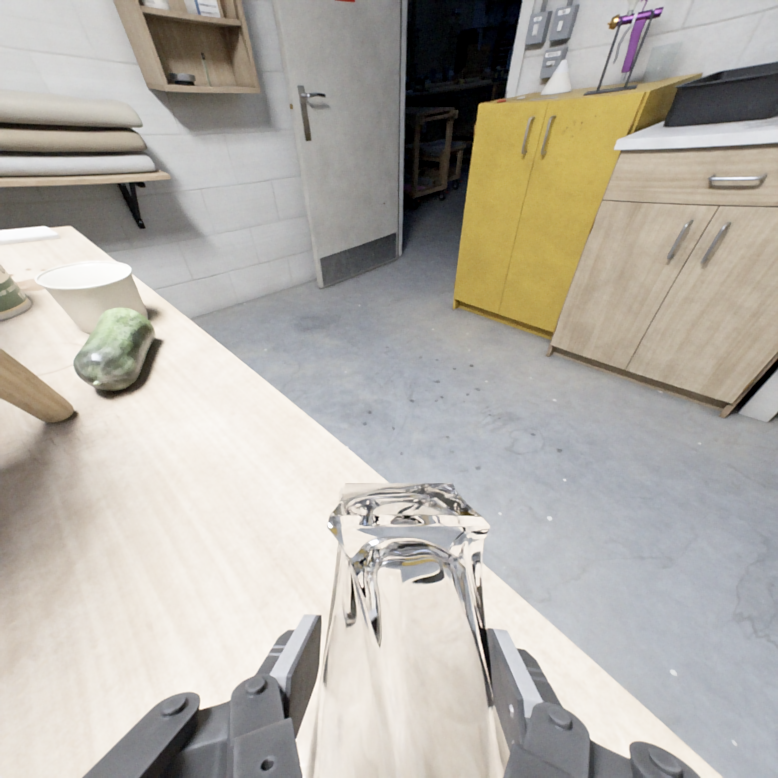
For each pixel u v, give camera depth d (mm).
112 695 235
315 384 1899
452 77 6919
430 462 1469
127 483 350
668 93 1591
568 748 96
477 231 2130
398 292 2762
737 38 1634
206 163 2213
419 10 9004
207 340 548
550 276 1947
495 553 1181
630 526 1254
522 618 253
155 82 1876
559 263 1891
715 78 1632
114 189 2016
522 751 88
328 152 2450
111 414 425
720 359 1531
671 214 1445
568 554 1180
